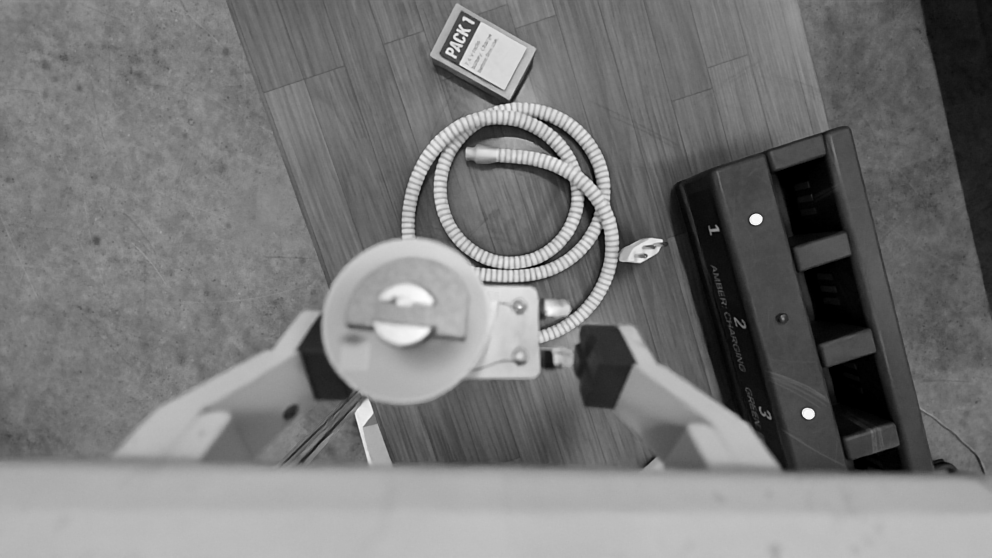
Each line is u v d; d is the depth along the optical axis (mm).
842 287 291
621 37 319
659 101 324
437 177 315
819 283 311
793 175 302
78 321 1258
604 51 320
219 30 1193
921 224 1251
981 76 1217
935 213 1248
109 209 1232
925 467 284
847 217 271
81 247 1240
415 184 313
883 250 1256
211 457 55
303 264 1249
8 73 1199
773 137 326
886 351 277
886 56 1210
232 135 1217
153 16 1189
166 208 1233
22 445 1289
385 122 324
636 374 81
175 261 1246
